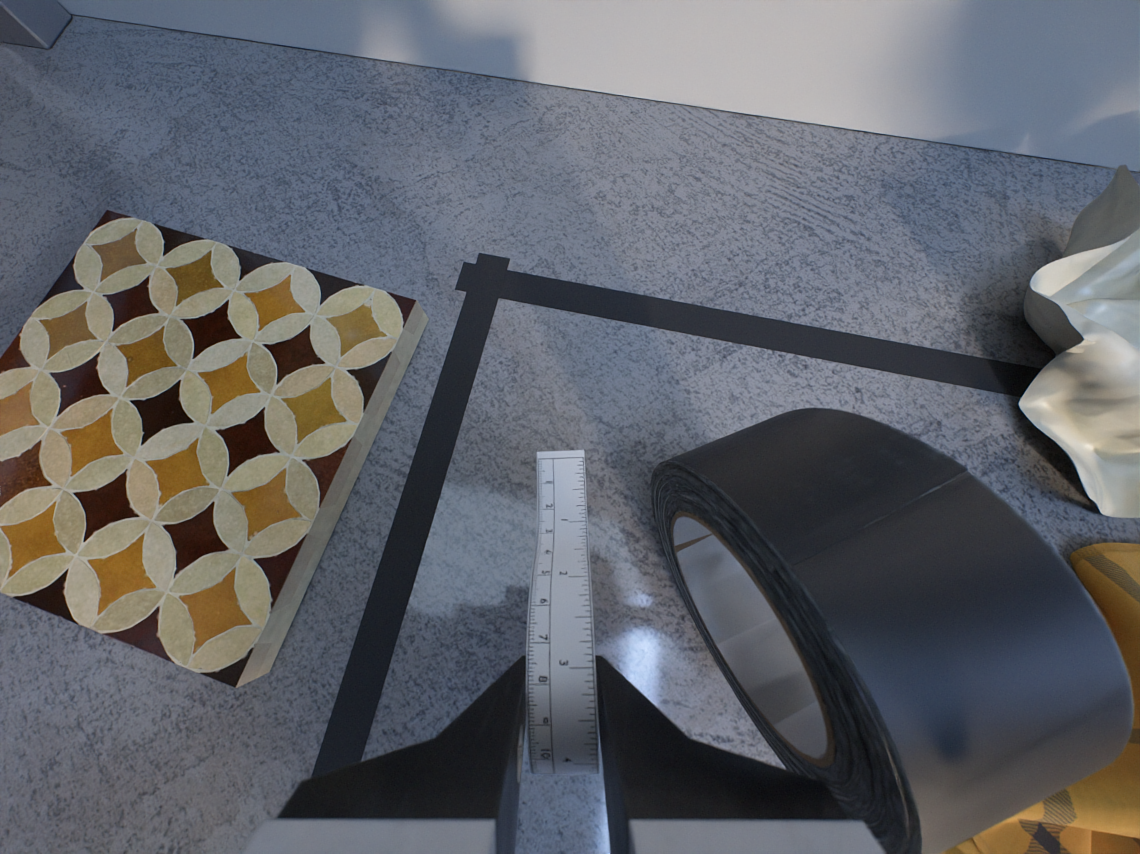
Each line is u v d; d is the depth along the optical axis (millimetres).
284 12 255
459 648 181
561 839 163
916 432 203
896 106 235
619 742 78
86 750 173
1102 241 201
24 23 264
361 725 174
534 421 207
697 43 226
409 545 192
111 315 203
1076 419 192
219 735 174
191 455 185
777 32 214
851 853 55
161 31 281
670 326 220
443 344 219
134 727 175
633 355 216
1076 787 135
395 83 266
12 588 171
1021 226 233
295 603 182
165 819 167
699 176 244
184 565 172
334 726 174
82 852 164
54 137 258
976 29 197
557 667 101
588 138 253
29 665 182
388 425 208
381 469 202
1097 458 196
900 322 219
